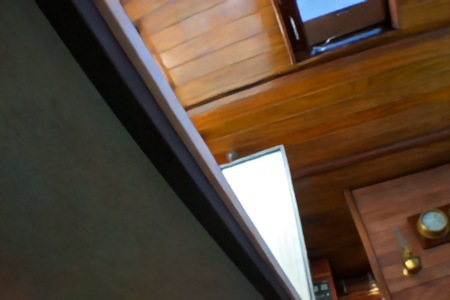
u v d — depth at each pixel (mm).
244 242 387
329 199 2255
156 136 263
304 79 1615
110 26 227
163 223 394
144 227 401
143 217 387
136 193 356
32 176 342
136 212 380
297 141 1904
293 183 2159
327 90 1648
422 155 1909
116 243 431
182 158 288
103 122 289
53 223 406
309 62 1546
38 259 484
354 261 2877
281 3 1462
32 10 214
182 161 285
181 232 406
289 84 1642
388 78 1562
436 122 1722
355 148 1910
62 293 580
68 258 472
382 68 1527
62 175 339
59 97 270
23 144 308
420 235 1611
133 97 237
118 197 362
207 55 1558
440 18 1302
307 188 2186
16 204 381
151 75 258
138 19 1438
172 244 427
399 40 1376
